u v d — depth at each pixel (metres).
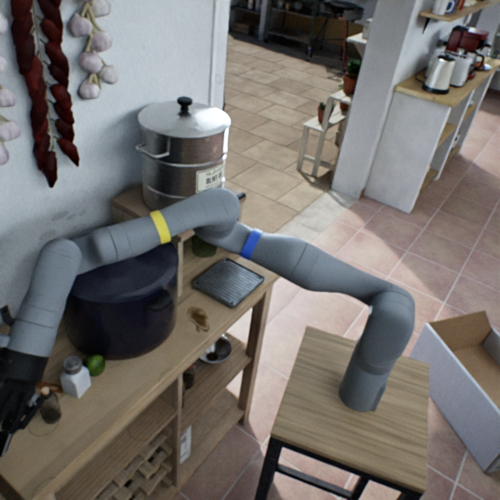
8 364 0.746
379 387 1.038
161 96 1.345
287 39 7.655
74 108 1.117
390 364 0.988
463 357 2.438
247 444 1.938
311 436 1.027
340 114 3.962
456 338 2.389
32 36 0.926
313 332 1.277
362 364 1.005
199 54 1.403
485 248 3.289
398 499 1.036
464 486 1.885
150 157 1.135
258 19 7.792
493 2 3.676
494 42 5.882
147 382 1.110
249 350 1.715
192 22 1.320
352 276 0.951
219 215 0.905
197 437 1.824
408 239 3.285
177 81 1.374
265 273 1.476
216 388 1.605
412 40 3.066
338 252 3.080
